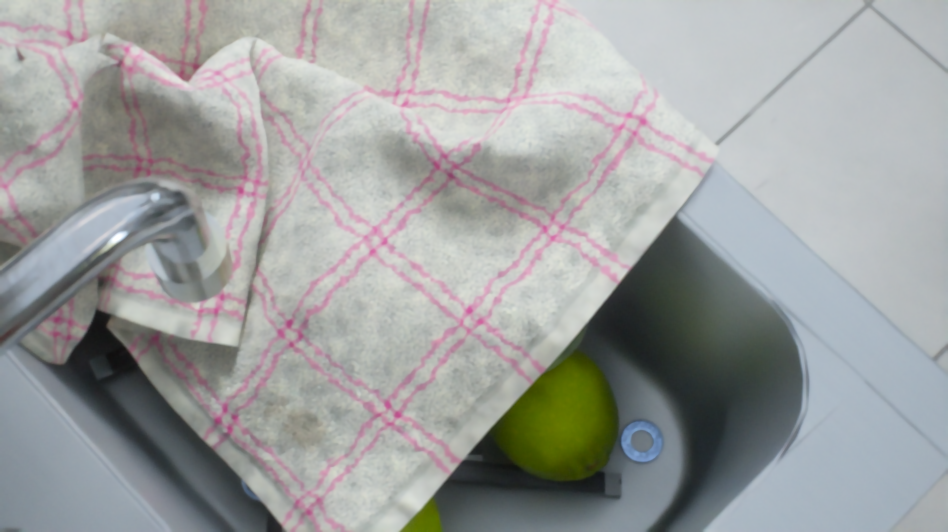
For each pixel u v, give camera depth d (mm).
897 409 656
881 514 640
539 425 728
